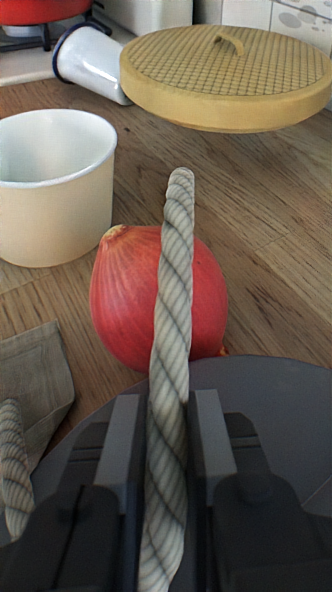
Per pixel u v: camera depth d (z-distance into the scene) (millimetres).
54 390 233
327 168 435
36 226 288
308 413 187
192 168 422
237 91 350
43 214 285
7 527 152
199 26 498
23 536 58
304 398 193
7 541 148
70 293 289
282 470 169
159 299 110
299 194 396
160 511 92
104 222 328
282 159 445
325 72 400
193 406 96
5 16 610
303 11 547
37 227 289
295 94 356
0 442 181
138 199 377
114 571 60
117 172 409
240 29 494
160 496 92
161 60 394
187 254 117
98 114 505
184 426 97
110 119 497
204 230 348
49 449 210
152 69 378
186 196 136
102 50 511
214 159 438
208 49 419
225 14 677
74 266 309
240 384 197
